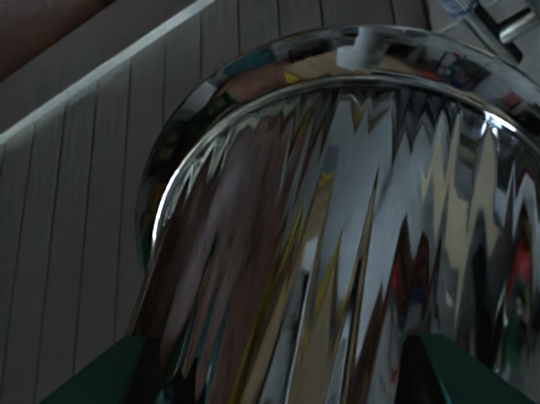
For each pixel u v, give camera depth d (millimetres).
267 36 1293
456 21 1092
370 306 194
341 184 223
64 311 1251
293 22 1281
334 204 218
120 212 1283
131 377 169
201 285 209
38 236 1363
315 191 222
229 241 217
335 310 193
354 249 206
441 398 161
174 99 1342
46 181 1418
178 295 212
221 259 213
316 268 202
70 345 1209
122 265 1231
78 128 1439
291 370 181
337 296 196
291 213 218
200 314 201
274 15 1308
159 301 217
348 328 189
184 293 211
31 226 1384
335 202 218
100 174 1352
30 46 1594
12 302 1322
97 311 1215
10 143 1528
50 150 1453
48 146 1461
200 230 228
